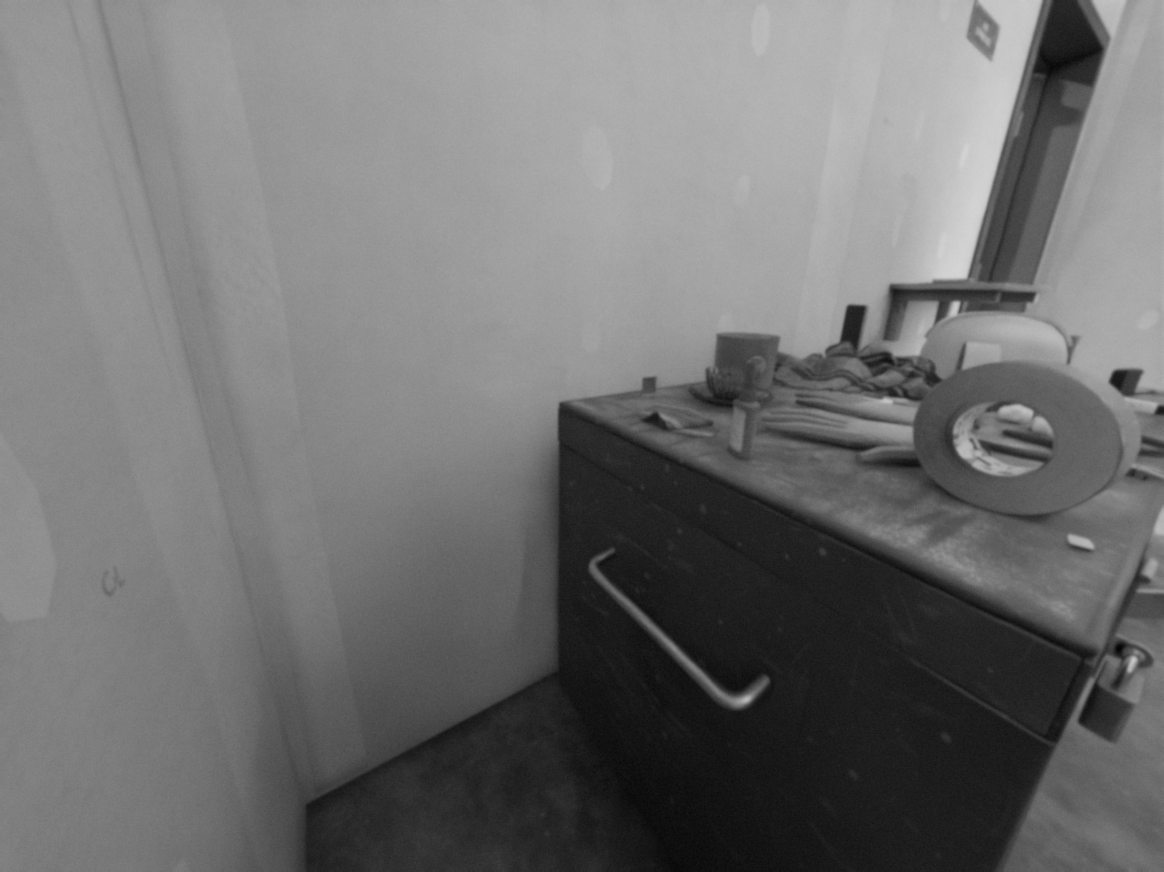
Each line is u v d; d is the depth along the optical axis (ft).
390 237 1.974
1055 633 0.795
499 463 2.600
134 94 1.448
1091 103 7.039
